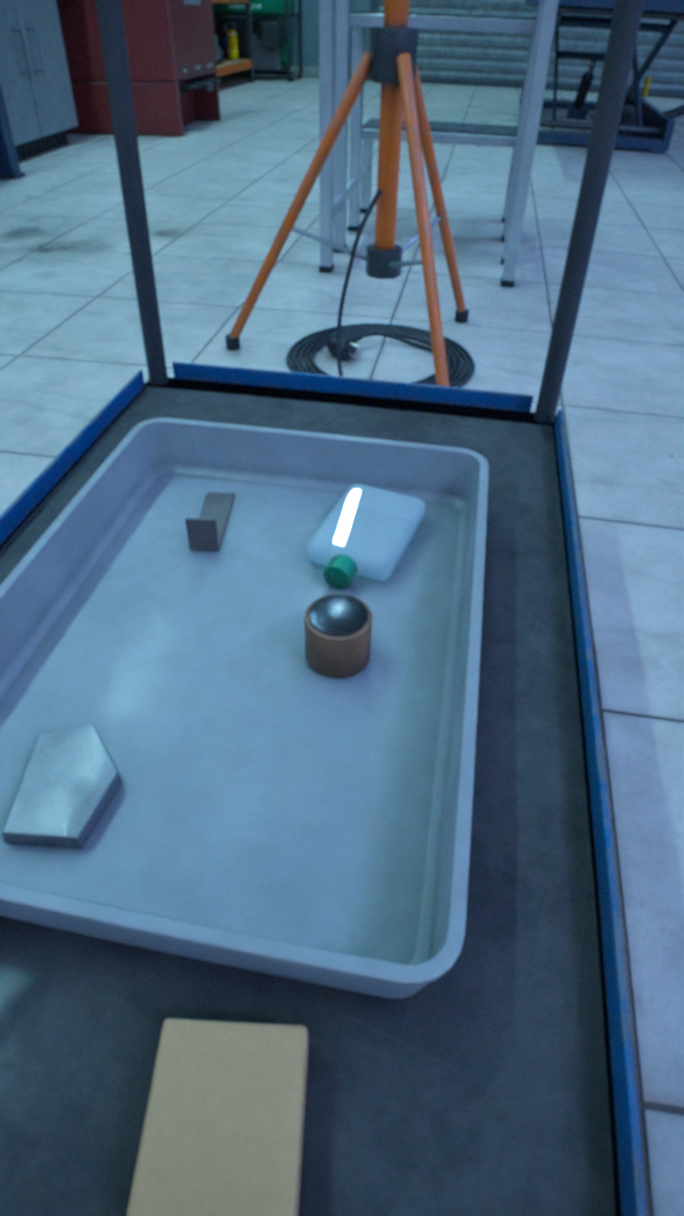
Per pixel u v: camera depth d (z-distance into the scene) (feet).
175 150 8.785
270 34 15.651
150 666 1.497
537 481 2.101
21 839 1.165
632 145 9.435
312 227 5.909
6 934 1.078
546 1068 0.953
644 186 7.635
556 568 1.789
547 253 5.457
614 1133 0.896
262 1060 0.887
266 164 8.084
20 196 6.781
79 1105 0.909
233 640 1.560
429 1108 0.916
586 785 1.306
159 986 1.028
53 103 8.482
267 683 1.467
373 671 1.497
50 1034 0.974
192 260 5.149
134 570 1.737
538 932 1.097
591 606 2.322
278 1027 0.917
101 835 1.198
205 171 7.734
